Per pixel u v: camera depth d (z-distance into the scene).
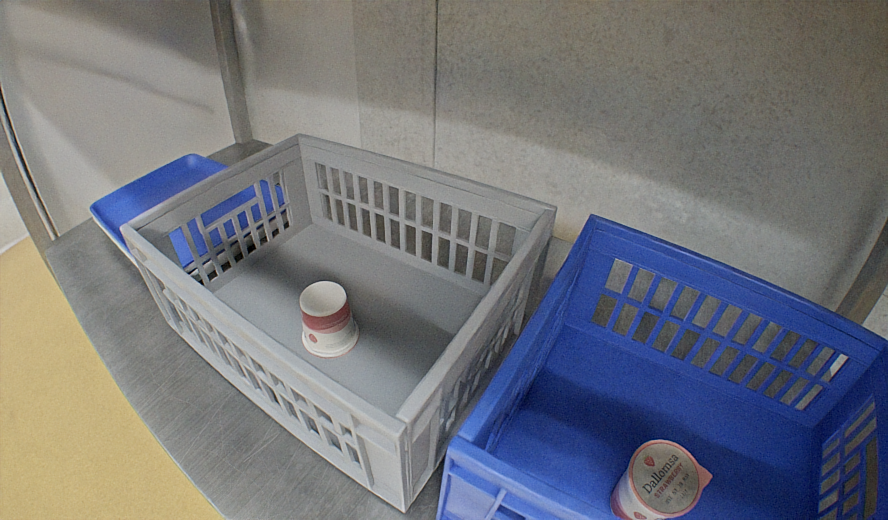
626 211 0.640
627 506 0.269
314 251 0.609
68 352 0.725
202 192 0.467
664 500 0.245
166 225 0.436
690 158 0.530
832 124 0.360
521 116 0.667
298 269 0.575
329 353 0.446
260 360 0.297
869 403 0.222
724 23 0.402
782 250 0.492
